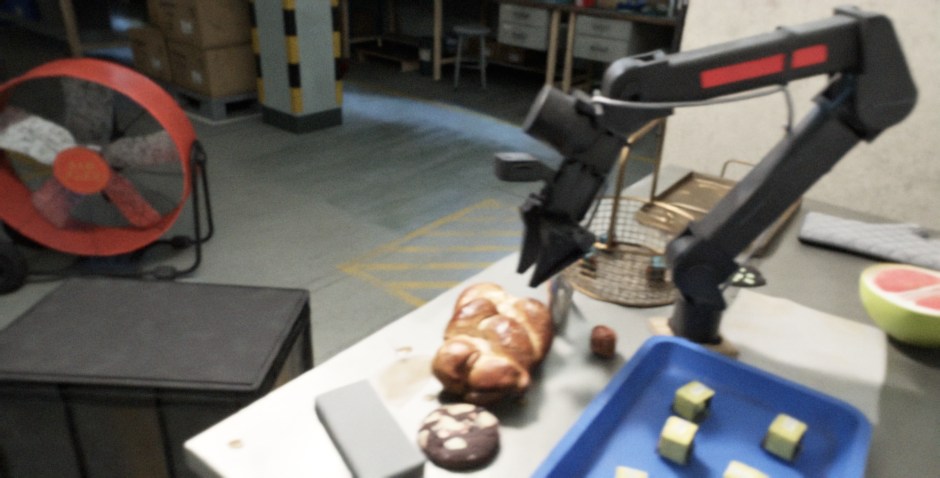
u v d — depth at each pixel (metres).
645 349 0.815
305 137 4.159
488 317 0.812
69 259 2.632
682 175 1.490
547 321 0.815
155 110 2.307
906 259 1.114
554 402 0.766
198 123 4.282
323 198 3.309
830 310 0.990
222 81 4.317
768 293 1.025
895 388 0.830
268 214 3.103
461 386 0.744
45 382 1.360
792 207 1.341
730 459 0.699
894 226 1.216
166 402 1.373
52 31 5.620
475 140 4.303
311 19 4.010
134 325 1.517
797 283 1.060
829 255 1.158
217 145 3.927
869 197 1.462
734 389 0.797
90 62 2.356
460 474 0.661
